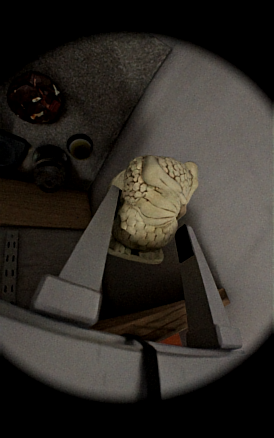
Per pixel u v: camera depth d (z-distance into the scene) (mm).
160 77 290
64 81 274
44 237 405
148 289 272
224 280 172
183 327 115
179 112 246
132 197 108
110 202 105
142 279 287
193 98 224
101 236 82
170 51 264
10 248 337
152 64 281
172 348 64
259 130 151
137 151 334
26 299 312
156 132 289
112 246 141
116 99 327
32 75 232
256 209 152
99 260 72
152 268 269
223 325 81
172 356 51
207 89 204
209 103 202
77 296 54
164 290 243
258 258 146
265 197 146
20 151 347
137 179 104
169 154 259
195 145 219
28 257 359
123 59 264
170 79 266
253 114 155
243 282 155
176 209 105
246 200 161
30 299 316
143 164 104
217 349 74
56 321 51
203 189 205
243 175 165
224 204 181
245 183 163
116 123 375
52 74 257
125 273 333
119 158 396
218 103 191
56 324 51
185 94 237
